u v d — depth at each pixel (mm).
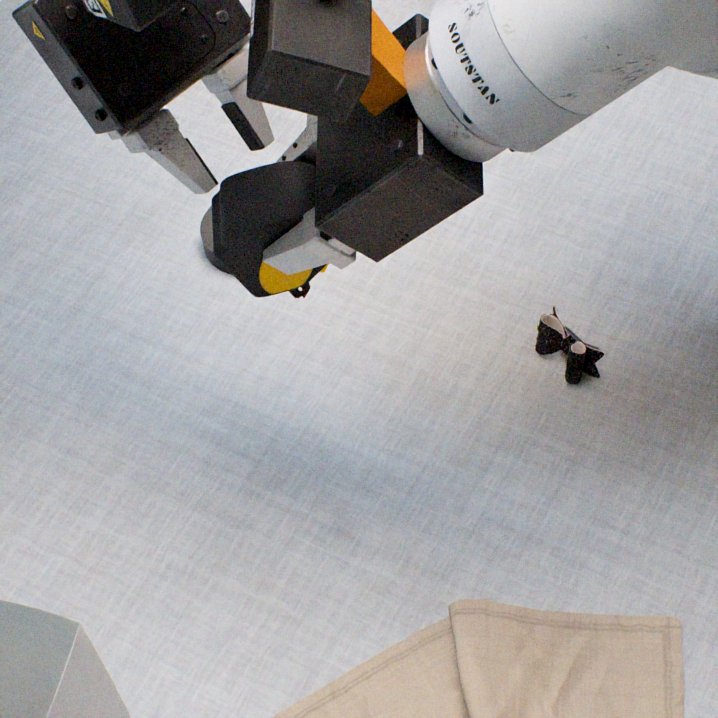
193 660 905
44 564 950
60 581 942
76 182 1123
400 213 778
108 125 818
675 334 1004
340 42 725
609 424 970
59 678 653
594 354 978
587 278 1035
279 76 720
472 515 943
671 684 871
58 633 618
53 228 1101
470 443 971
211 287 1059
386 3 1200
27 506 974
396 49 761
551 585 912
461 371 1002
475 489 953
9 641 636
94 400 1015
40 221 1105
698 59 719
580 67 705
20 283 1075
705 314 1011
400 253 1061
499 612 896
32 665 649
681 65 729
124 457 988
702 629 889
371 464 969
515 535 933
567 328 997
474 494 951
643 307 1018
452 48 729
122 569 943
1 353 1043
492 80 722
